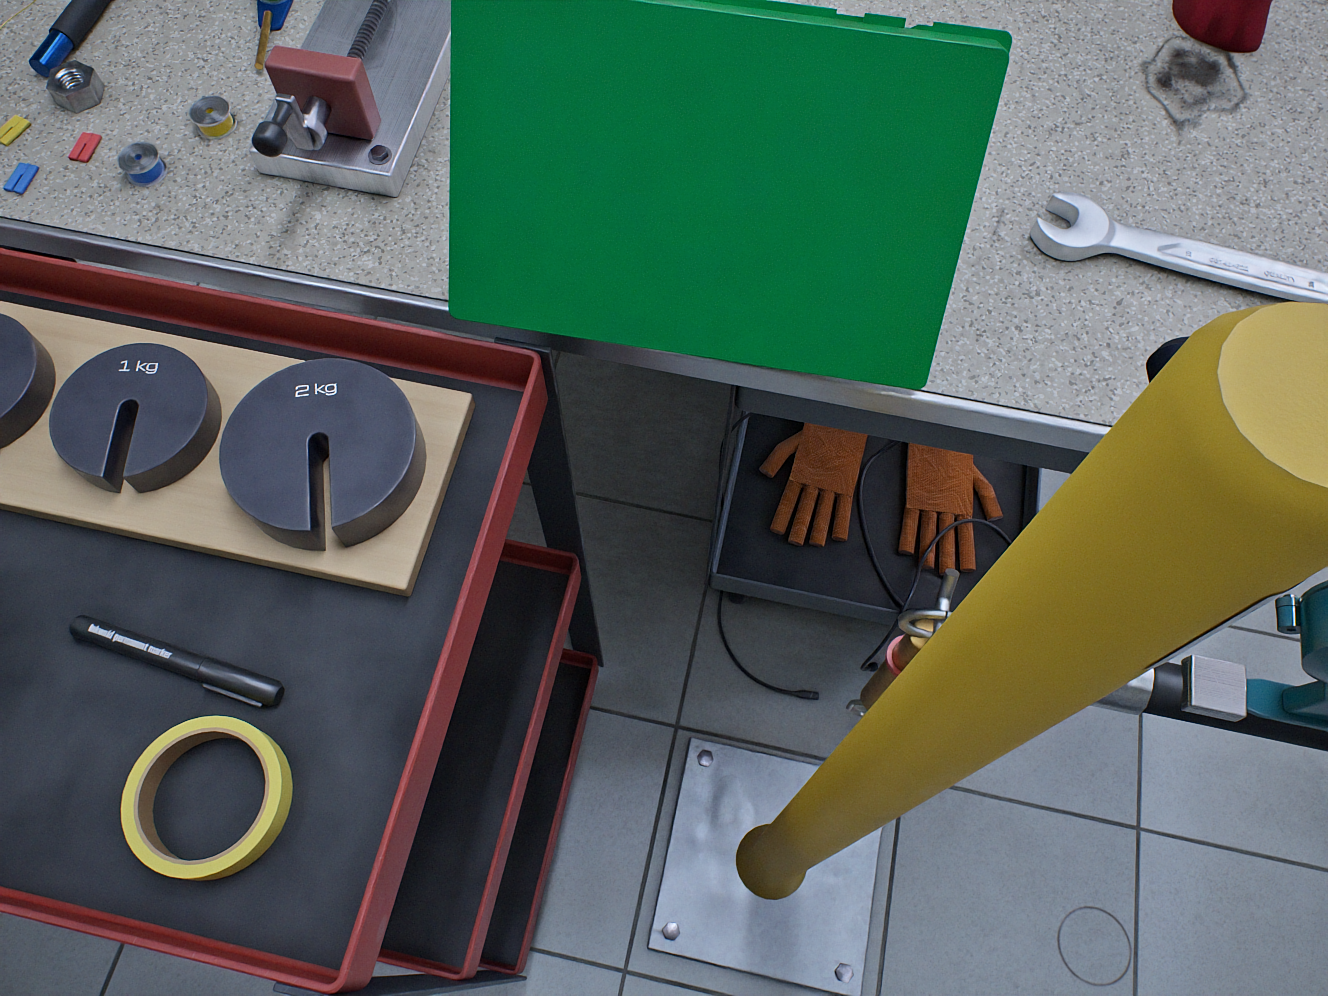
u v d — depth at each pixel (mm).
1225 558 236
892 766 526
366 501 552
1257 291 649
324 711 549
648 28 503
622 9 500
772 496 1327
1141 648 294
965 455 1339
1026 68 738
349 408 577
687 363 641
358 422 573
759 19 494
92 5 741
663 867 1253
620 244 556
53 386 614
